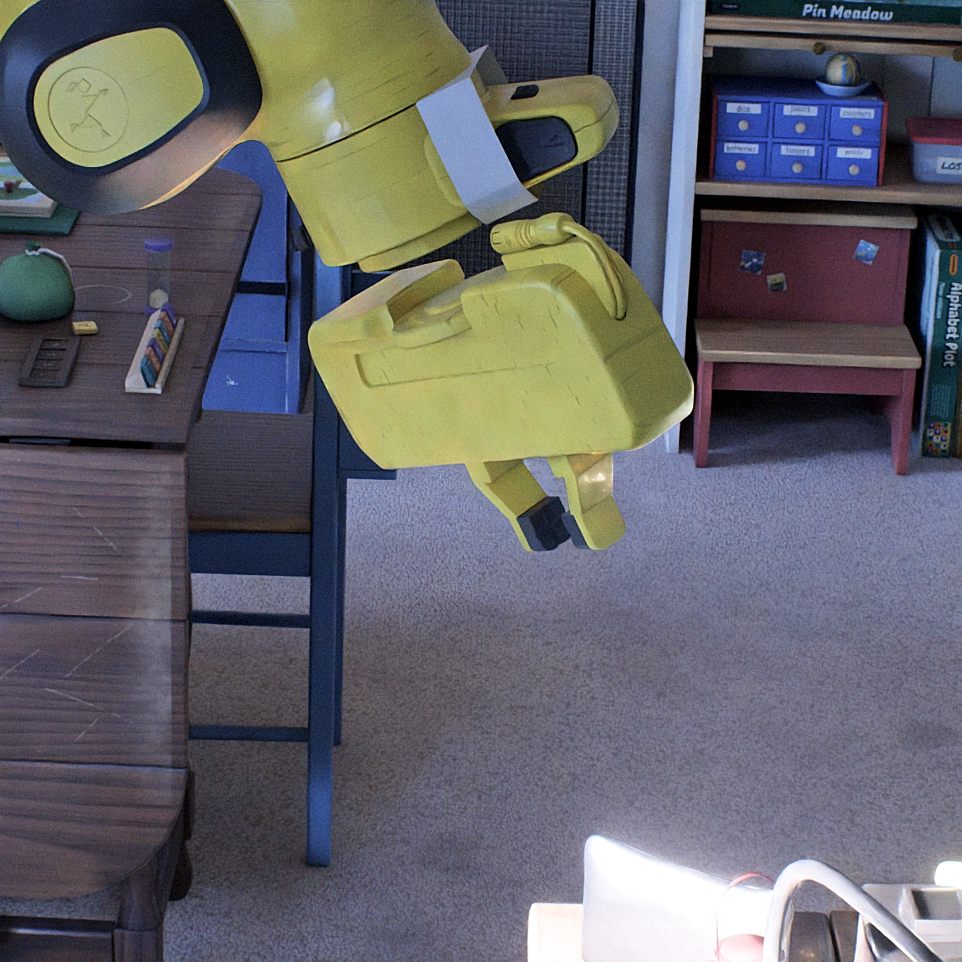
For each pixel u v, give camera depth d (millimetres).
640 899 1497
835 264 4828
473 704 3889
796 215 4776
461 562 4357
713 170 4694
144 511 2727
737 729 3844
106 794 2831
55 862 2858
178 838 3245
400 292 1159
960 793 3686
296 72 1077
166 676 2786
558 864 3473
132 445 2794
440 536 4452
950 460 4855
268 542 3304
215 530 3290
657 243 5086
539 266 1074
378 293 1177
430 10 1095
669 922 1491
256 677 3944
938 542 4502
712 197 4846
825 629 4168
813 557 4426
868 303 4852
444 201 1085
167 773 2822
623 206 5027
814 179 4699
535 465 4759
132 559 2744
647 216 5070
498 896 3394
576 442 1090
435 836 3530
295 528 3294
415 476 4691
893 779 3718
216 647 4032
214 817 3554
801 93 4686
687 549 4438
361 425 1210
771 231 4808
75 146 1087
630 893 1499
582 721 3852
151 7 1065
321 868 3442
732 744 3801
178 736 2808
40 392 2792
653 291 5117
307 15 1065
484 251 5039
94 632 2771
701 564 4384
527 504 1174
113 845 2851
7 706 2800
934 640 4144
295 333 4801
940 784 3709
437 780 3673
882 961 1392
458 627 4129
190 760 3698
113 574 2750
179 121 1075
